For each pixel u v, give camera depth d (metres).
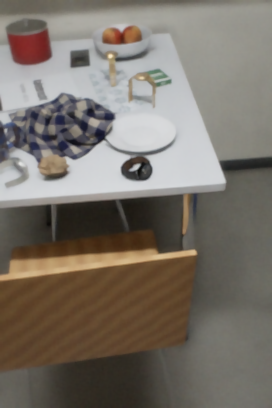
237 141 2.135
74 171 1.048
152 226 1.941
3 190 1.004
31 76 1.489
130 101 1.303
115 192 0.984
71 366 1.441
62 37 1.756
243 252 1.795
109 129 1.159
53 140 1.159
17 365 0.878
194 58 1.849
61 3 1.673
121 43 1.574
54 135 1.138
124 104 1.296
